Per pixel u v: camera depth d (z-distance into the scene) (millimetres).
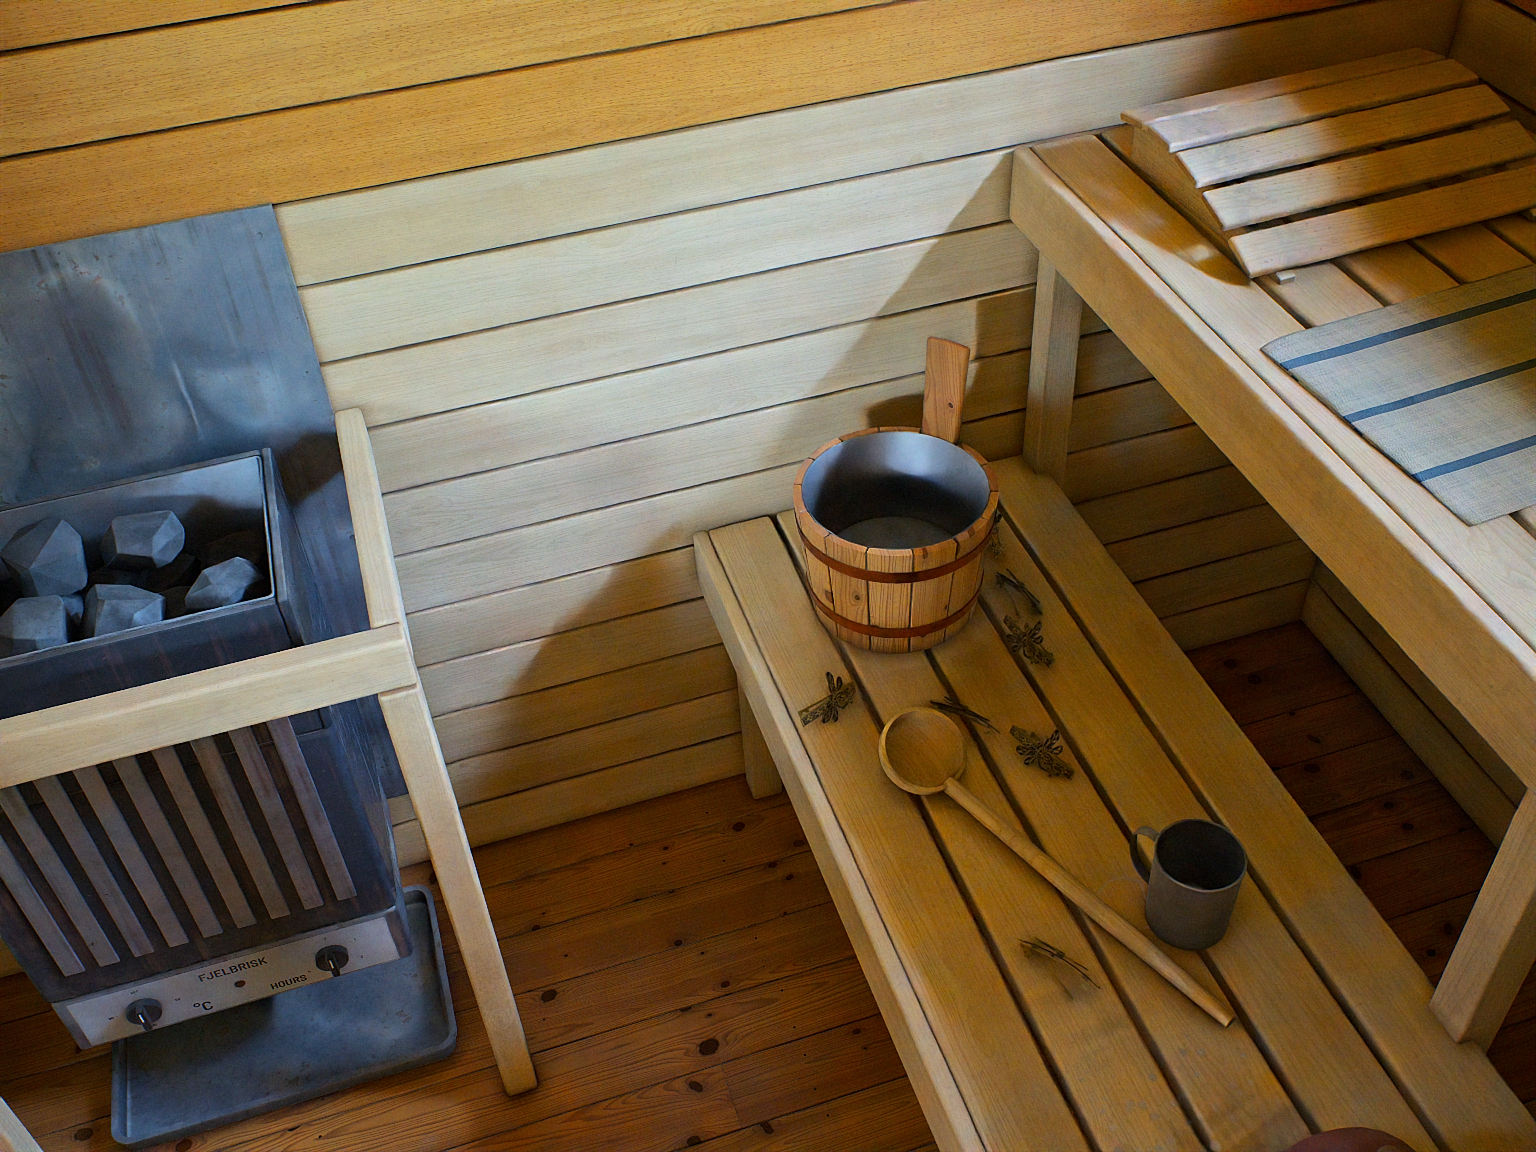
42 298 1478
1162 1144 1300
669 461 1857
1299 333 1409
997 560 1868
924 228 1753
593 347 1718
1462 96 1598
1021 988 1421
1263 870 1506
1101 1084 1344
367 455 1594
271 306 1557
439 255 1588
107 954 1655
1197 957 1435
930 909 1490
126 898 1613
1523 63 1716
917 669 1735
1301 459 1298
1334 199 1511
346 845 1665
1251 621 2430
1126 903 1484
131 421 1592
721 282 1719
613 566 1939
